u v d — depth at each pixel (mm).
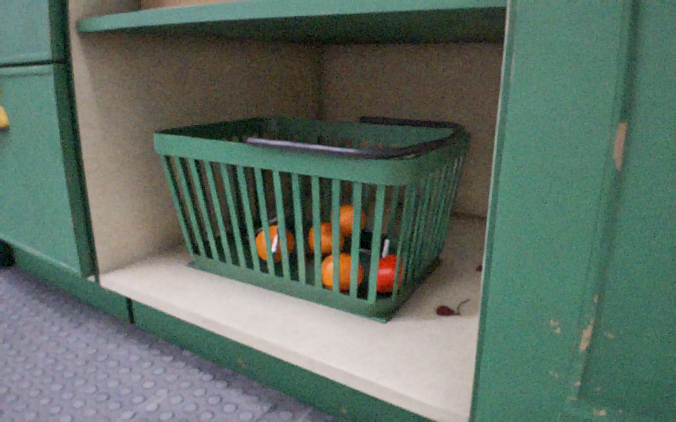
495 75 955
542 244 355
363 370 517
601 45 304
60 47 640
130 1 710
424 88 1038
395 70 1063
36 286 946
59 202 716
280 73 1037
